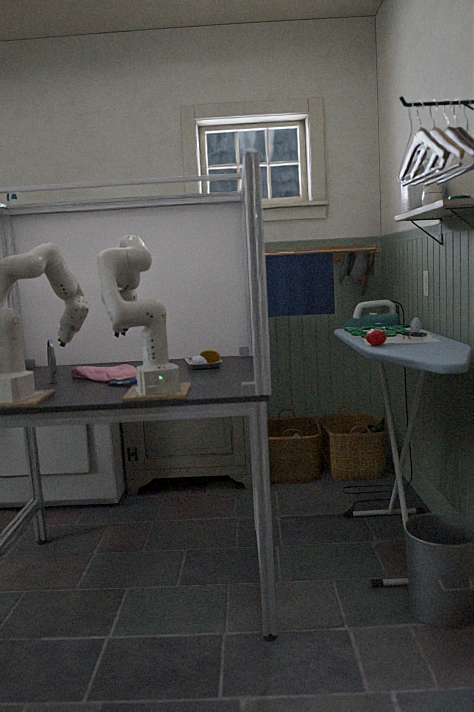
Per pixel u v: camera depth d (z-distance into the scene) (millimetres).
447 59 2263
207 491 3209
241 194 2257
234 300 2546
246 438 3147
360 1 3173
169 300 2546
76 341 2571
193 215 2494
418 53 2621
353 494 3051
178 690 1668
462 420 2324
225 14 3261
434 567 1851
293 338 3649
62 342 2090
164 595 2179
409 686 1629
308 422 3627
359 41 3390
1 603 2175
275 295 3272
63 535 2741
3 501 3031
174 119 3474
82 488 3013
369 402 3700
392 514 2773
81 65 3437
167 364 1823
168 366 1817
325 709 1563
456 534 2036
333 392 3694
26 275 1866
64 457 2961
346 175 3503
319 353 3660
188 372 2216
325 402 3705
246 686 1671
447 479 2541
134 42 3414
